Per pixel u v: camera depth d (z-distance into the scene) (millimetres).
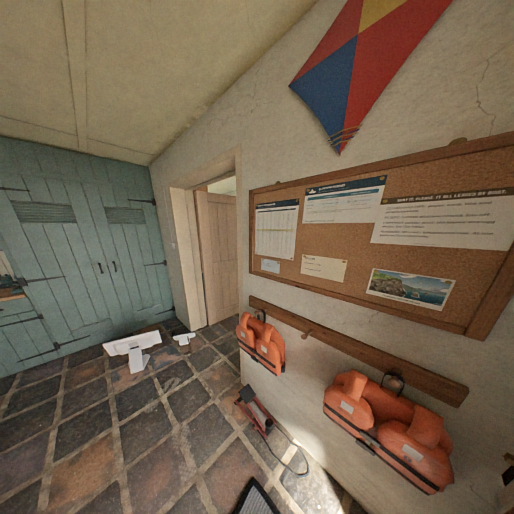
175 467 815
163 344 1663
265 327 735
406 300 422
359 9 360
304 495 731
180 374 1327
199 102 761
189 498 722
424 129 345
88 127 955
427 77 327
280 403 949
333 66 416
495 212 301
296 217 587
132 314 1793
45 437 930
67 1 416
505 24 263
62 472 798
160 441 915
